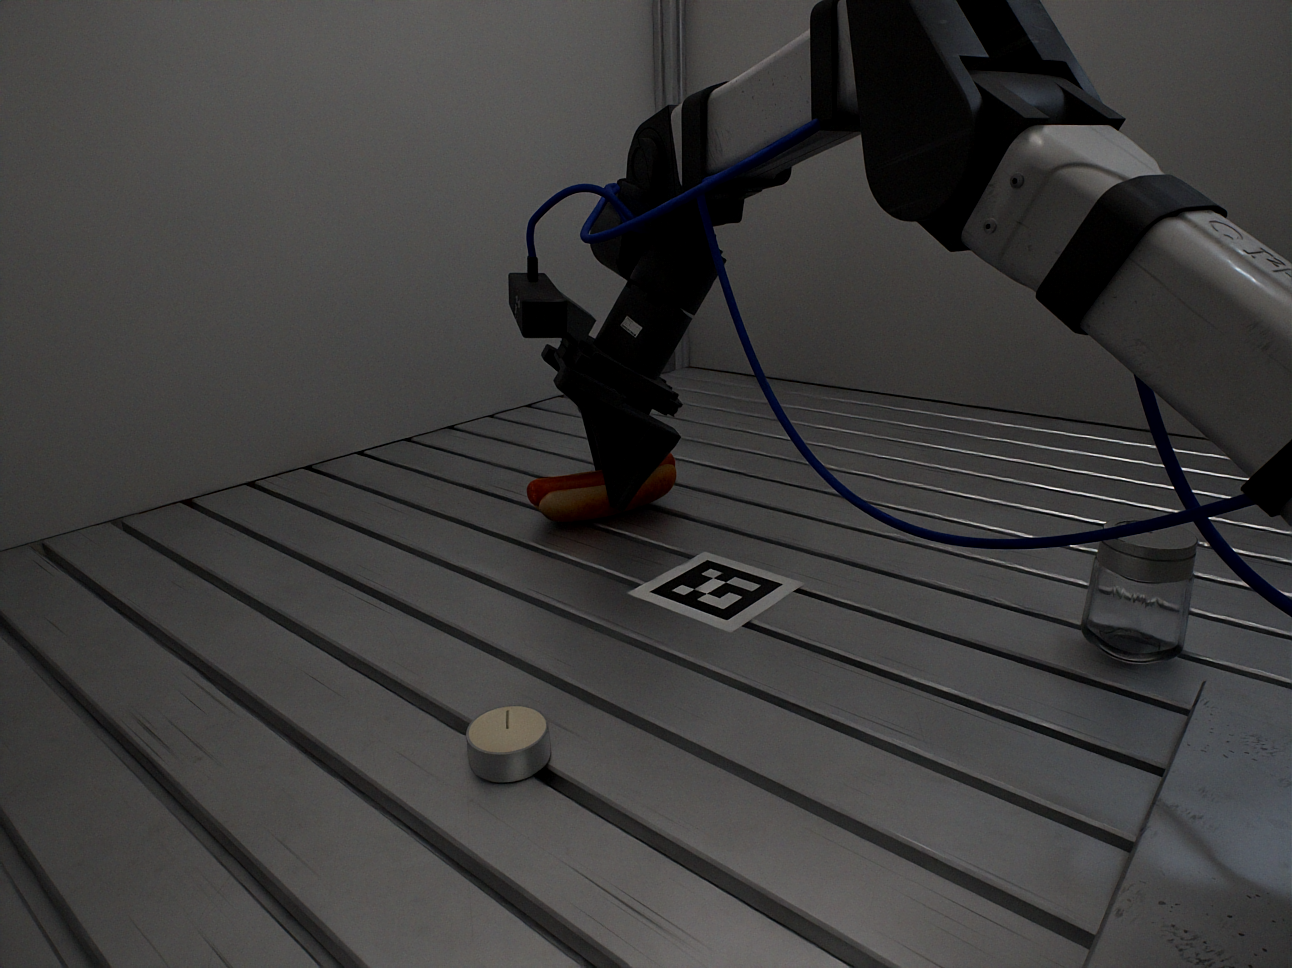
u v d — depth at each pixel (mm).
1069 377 901
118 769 403
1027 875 327
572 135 1013
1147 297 321
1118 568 450
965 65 373
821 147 490
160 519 712
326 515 722
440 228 900
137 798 384
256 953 304
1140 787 371
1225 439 306
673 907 317
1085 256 335
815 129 437
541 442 891
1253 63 736
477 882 347
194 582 595
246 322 765
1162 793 344
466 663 484
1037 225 349
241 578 599
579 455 845
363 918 317
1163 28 770
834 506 695
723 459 819
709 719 427
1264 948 275
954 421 919
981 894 329
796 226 1058
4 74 603
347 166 809
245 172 740
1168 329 316
